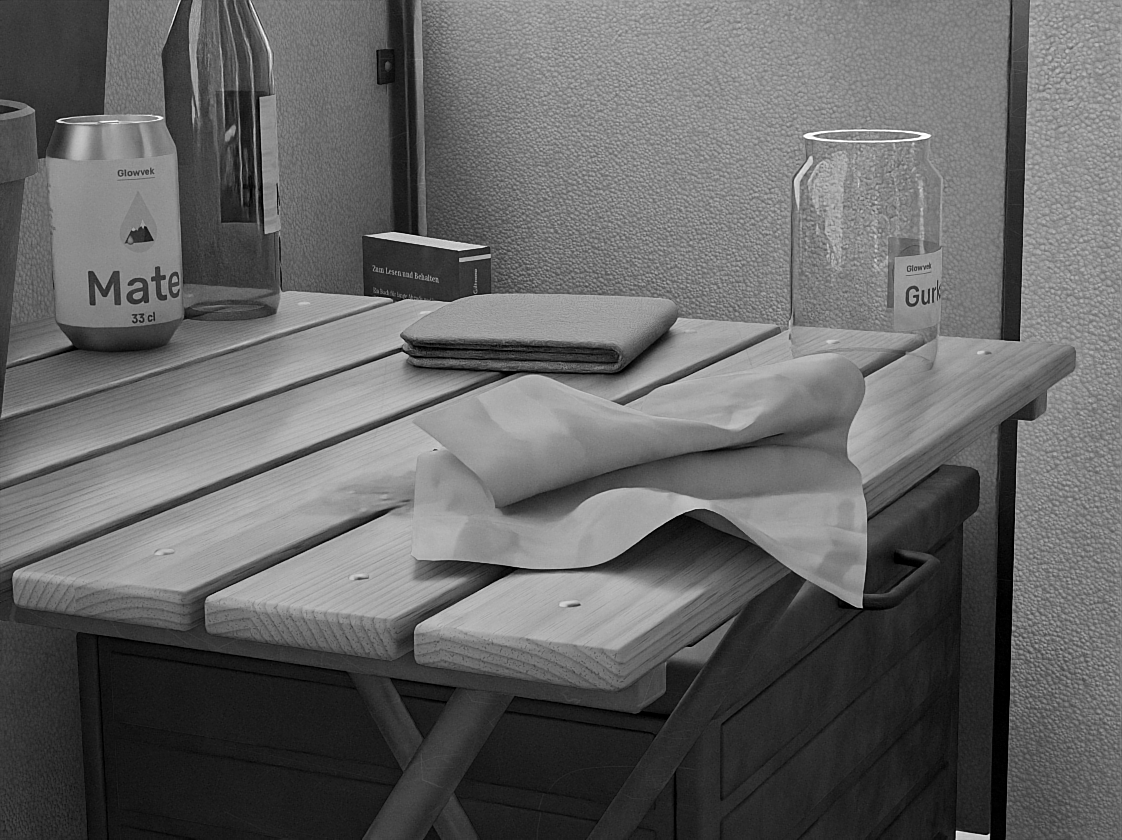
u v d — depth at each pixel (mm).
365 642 763
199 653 1587
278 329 1276
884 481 941
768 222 1992
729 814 1485
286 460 988
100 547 848
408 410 1078
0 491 931
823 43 1941
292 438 1017
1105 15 1673
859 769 1716
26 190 1666
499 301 1253
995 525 1957
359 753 1544
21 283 1669
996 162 1898
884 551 1687
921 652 1823
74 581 811
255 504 906
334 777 1557
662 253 2039
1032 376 1134
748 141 1985
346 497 915
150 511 905
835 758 1659
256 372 1160
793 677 1567
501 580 801
